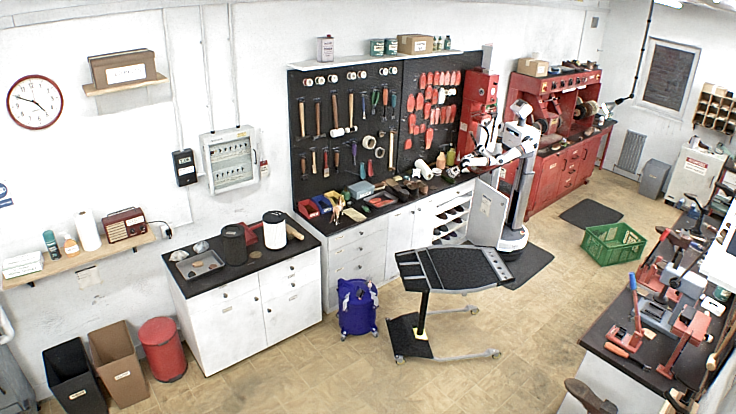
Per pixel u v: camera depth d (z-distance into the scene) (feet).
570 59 18.102
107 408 8.310
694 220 11.038
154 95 7.815
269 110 9.615
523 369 10.000
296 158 10.514
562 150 15.954
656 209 17.653
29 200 6.938
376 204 11.436
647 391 6.283
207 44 8.098
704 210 10.118
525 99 15.723
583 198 18.362
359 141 11.652
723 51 15.379
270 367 9.912
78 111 6.994
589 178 20.343
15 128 6.368
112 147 7.651
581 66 17.679
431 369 10.028
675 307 7.038
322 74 10.036
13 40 5.852
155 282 9.344
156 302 9.547
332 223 10.587
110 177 7.834
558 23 16.298
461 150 14.320
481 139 15.699
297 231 10.210
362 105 11.225
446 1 11.816
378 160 12.422
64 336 8.277
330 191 11.690
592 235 14.160
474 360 10.282
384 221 11.327
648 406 6.312
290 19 9.035
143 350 9.724
